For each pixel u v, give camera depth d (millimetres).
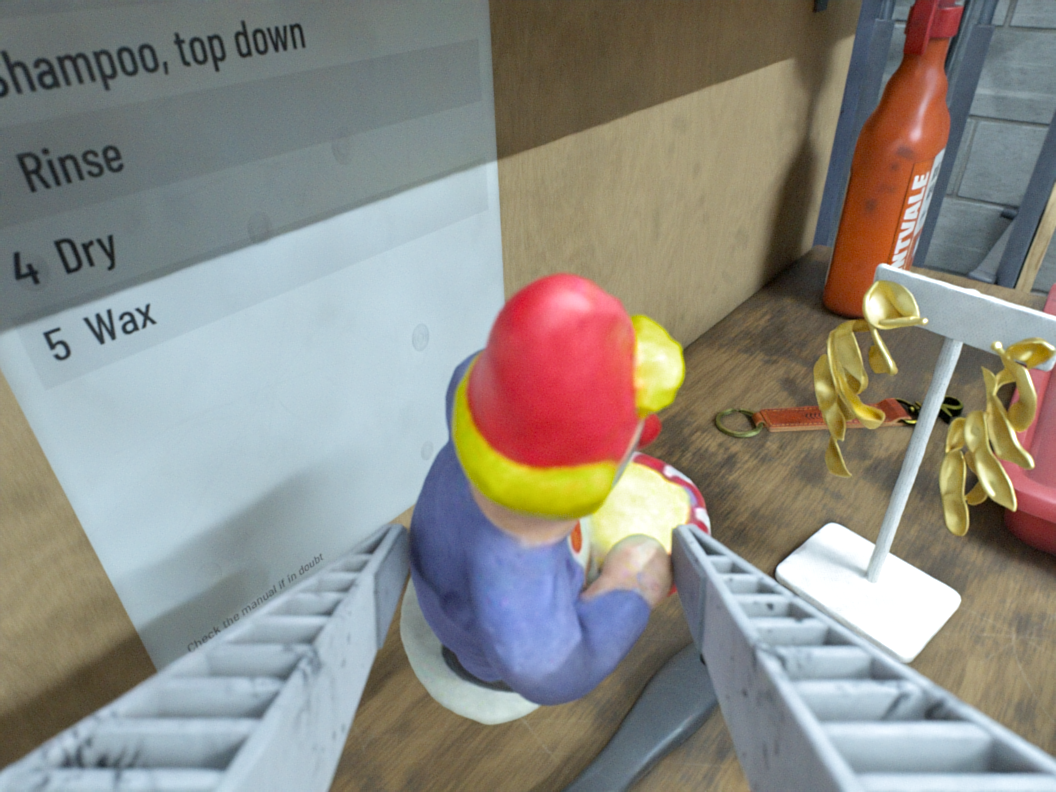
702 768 289
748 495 423
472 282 346
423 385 344
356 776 290
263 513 295
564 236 393
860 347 561
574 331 86
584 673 136
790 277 670
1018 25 1867
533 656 128
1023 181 2011
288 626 107
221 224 239
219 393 260
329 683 101
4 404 208
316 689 95
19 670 239
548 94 343
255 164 241
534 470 104
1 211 190
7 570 225
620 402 98
